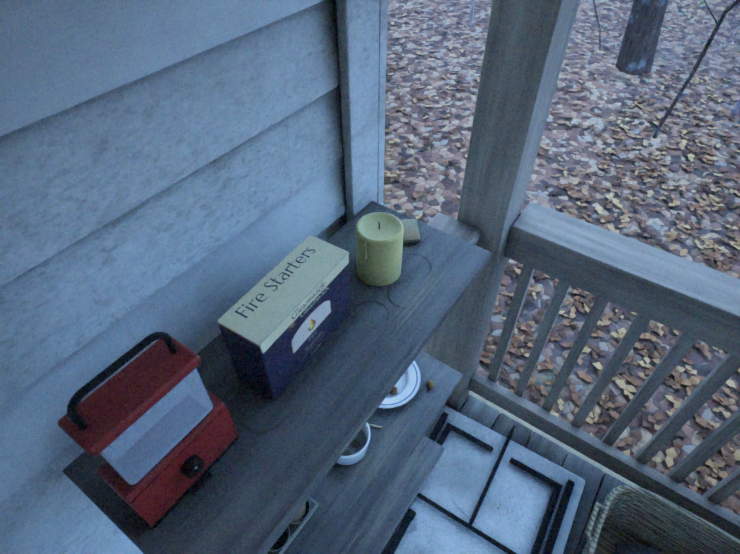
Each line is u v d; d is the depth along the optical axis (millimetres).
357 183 821
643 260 1291
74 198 451
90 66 413
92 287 508
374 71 725
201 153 547
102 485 533
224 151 572
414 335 675
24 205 419
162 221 549
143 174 498
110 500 522
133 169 488
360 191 841
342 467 910
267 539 496
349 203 844
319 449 562
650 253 1310
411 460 1286
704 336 1252
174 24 460
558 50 1047
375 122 788
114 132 460
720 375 1339
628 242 1340
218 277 665
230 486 533
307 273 591
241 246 681
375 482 891
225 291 686
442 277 753
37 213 429
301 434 574
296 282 580
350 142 755
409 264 772
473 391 2018
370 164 831
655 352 2993
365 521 849
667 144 4632
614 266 1276
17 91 377
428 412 988
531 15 971
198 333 671
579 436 1800
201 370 635
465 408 2073
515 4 976
